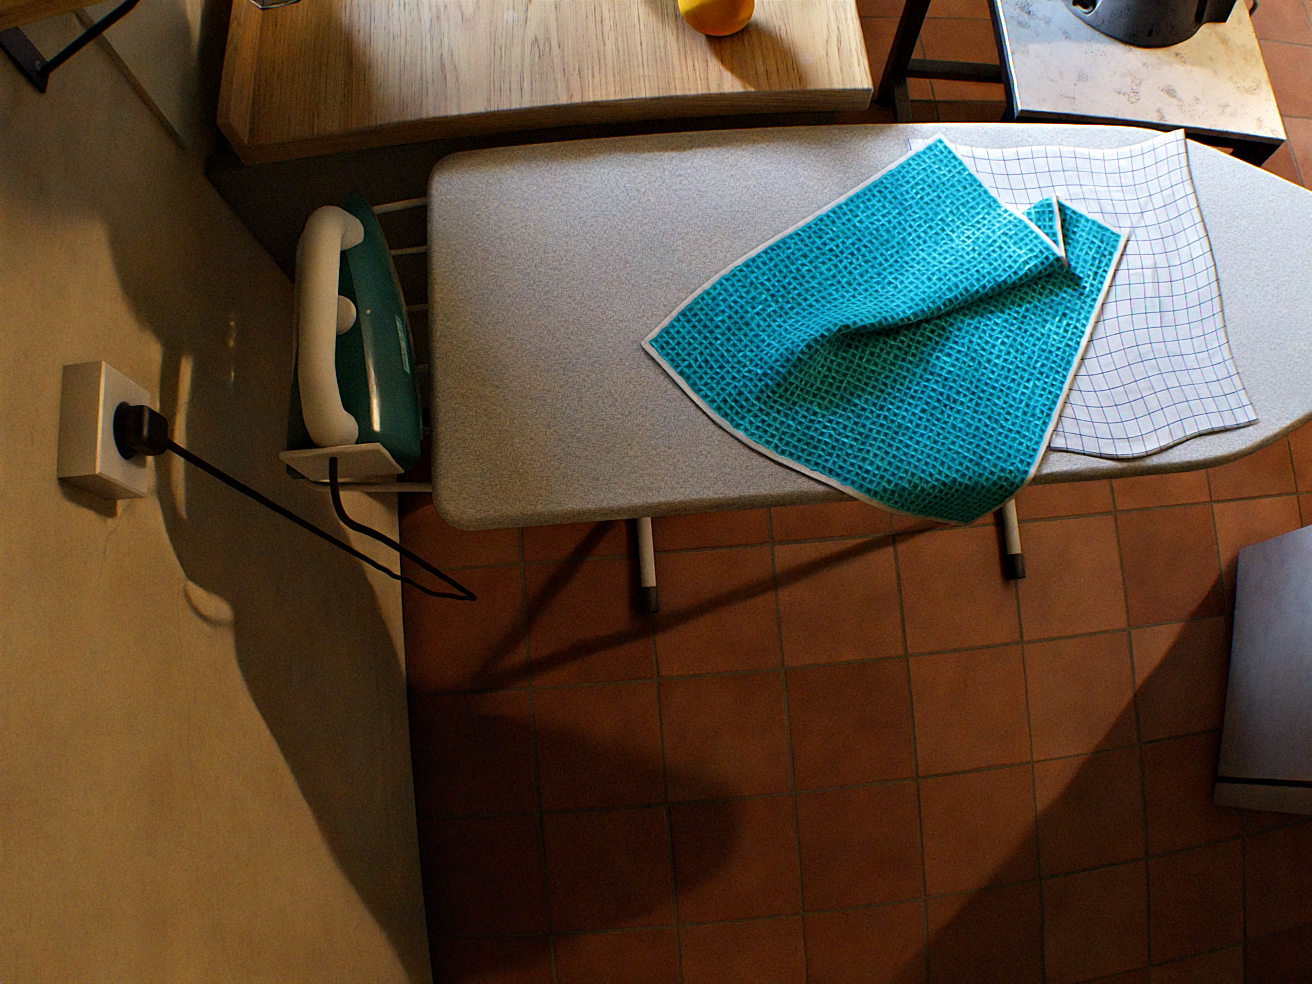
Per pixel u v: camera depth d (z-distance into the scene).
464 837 1.694
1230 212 0.967
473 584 1.778
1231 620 1.757
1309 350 0.937
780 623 1.764
